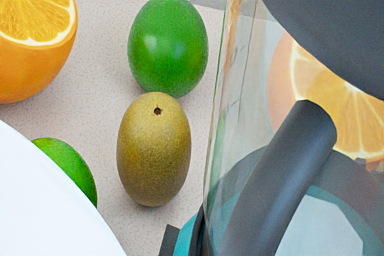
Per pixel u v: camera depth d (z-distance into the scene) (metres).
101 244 0.358
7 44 0.585
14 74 0.597
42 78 0.613
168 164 0.583
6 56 0.588
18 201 0.363
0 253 0.350
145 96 0.591
